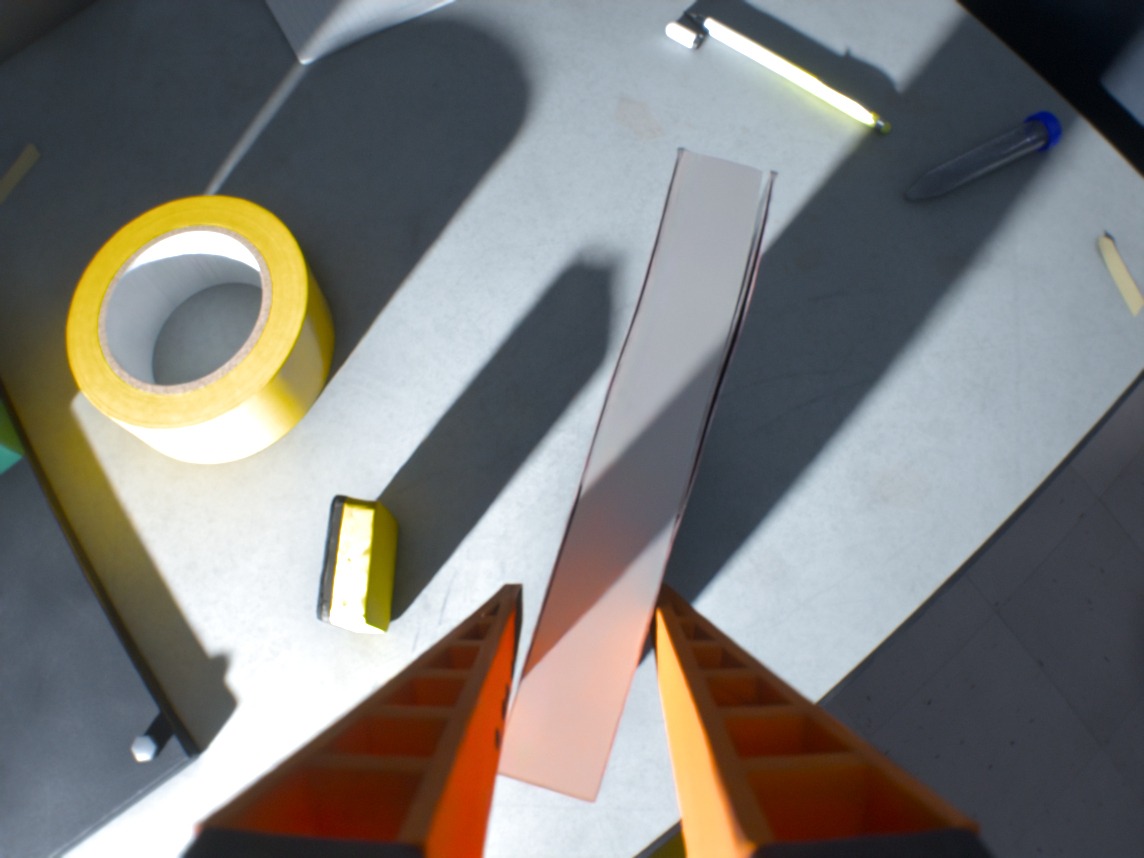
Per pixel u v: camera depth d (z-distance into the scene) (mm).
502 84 449
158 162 429
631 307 406
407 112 442
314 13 462
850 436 388
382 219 419
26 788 313
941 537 373
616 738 342
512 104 445
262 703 342
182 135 435
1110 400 399
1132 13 435
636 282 411
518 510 373
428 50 457
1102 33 464
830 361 400
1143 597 1262
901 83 460
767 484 380
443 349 397
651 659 353
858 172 437
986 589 1264
